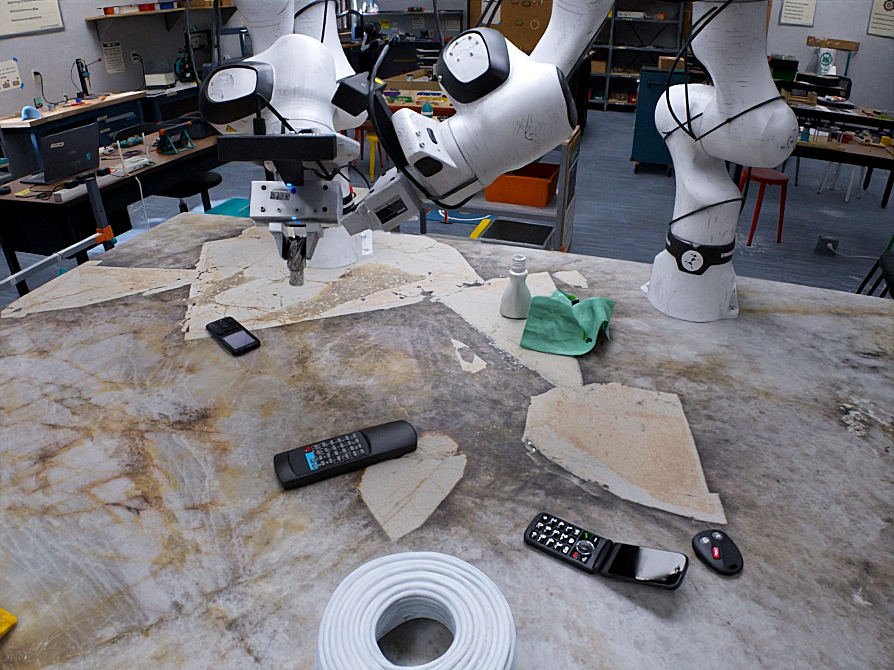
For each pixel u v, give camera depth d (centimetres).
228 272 119.3
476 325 99.1
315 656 46.5
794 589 52.9
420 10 837.8
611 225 393.4
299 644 49.8
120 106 435.8
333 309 104.6
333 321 100.8
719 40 76.9
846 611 50.2
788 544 57.8
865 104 710.6
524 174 305.9
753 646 48.1
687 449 71.5
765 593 52.9
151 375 86.8
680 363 88.3
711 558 55.8
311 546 59.5
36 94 417.0
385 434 72.1
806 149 300.8
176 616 51.7
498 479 67.8
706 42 78.5
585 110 677.3
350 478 68.2
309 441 73.9
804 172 532.1
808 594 52.3
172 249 131.3
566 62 70.4
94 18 438.1
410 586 49.0
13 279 175.7
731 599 52.6
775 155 79.2
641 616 51.7
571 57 70.3
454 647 44.6
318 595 54.3
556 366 88.1
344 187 115.6
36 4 396.2
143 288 113.6
